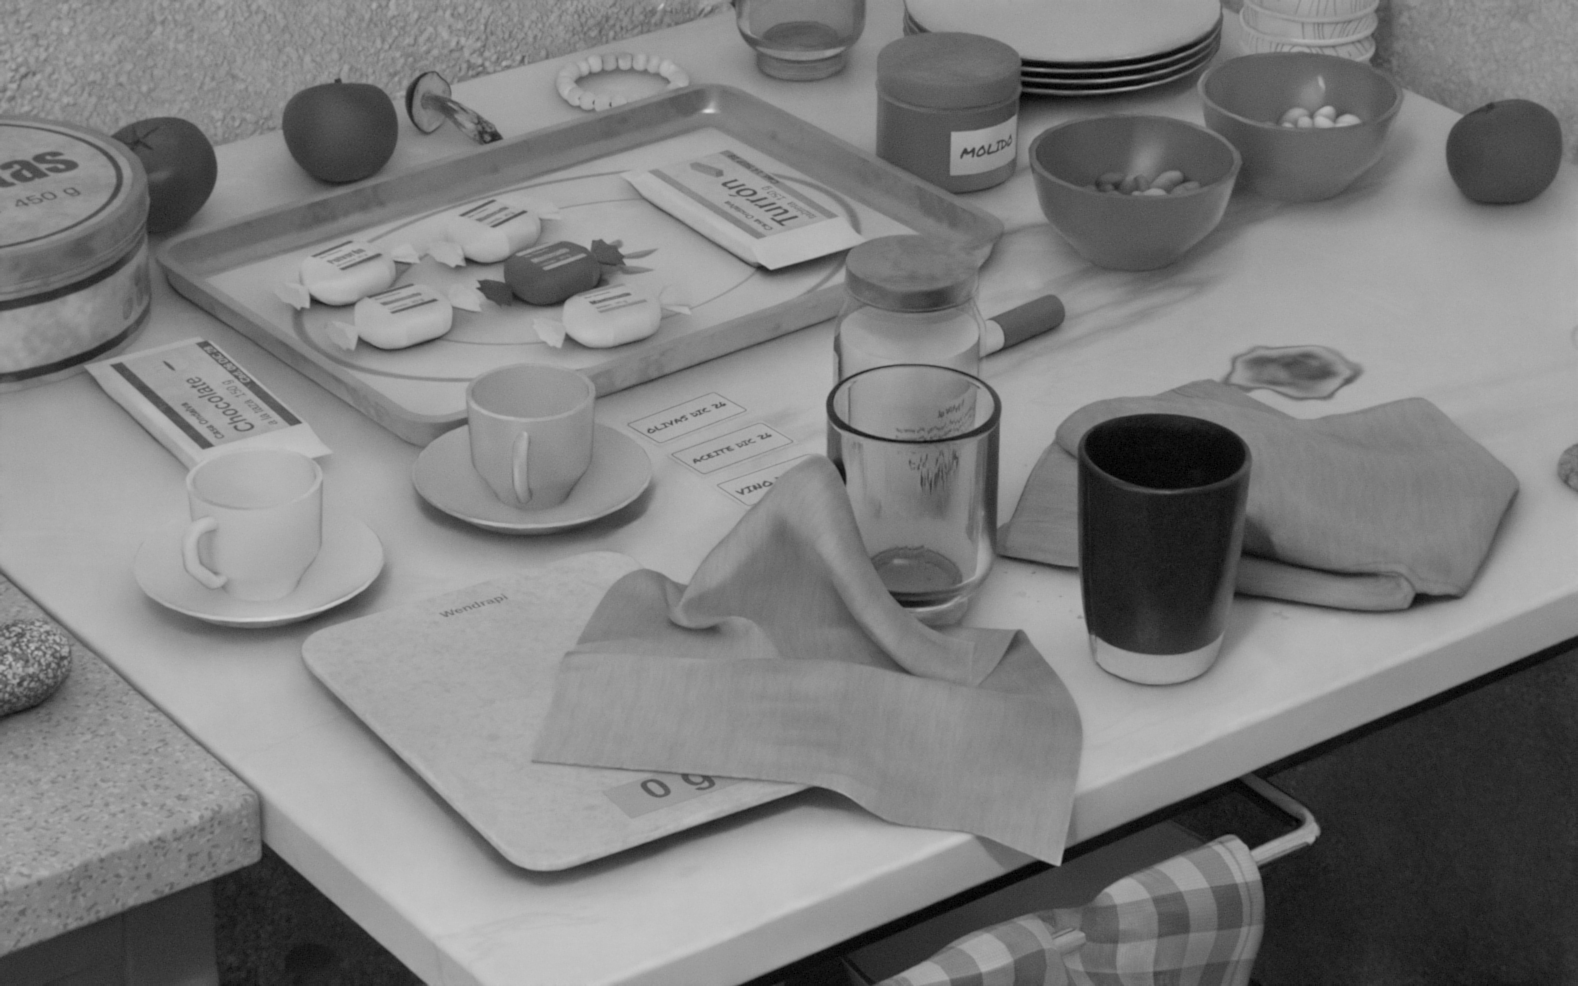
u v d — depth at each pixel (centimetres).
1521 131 226.0
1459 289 220.0
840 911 169.6
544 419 192.5
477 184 229.9
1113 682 183.6
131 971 179.7
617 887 168.8
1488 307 218.1
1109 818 177.7
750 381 209.7
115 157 215.2
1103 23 246.6
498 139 234.7
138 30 231.8
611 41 252.6
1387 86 231.1
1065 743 178.6
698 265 221.1
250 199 229.0
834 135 237.6
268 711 180.8
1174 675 182.6
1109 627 181.9
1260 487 190.6
